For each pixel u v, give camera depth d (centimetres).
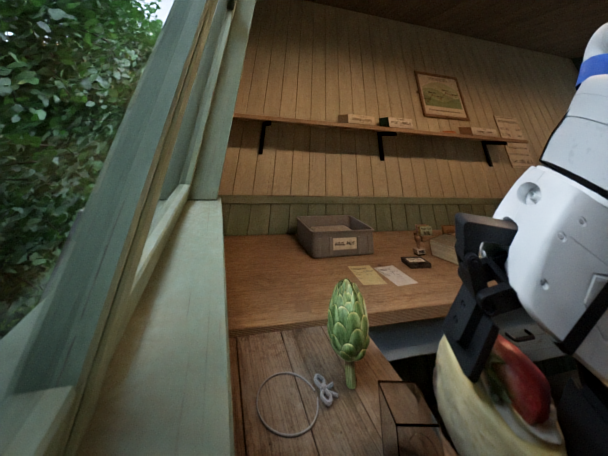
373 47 210.3
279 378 50.4
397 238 131.9
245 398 46.1
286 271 91.3
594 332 15.1
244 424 42.0
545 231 17.1
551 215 17.5
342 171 151.4
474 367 15.8
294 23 197.4
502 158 193.1
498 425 15.3
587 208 17.1
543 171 20.0
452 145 185.1
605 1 186.1
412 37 231.7
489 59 250.1
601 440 15.2
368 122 154.1
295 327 65.9
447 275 96.7
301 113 161.9
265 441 39.8
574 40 250.8
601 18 208.7
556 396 106.7
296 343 59.4
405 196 155.4
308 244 108.1
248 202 128.6
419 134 166.4
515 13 210.4
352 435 41.5
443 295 83.2
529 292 15.9
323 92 174.5
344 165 153.6
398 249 117.9
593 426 15.7
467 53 244.3
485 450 15.1
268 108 157.0
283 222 129.4
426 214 153.8
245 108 152.6
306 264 97.5
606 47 24.5
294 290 80.2
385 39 219.5
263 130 147.2
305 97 168.4
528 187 20.4
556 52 282.5
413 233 141.3
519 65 260.6
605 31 24.7
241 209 126.7
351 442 40.5
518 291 16.2
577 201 17.3
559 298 15.7
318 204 138.4
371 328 73.2
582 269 16.0
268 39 182.6
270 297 75.8
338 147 158.1
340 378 51.4
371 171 157.0
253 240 116.4
